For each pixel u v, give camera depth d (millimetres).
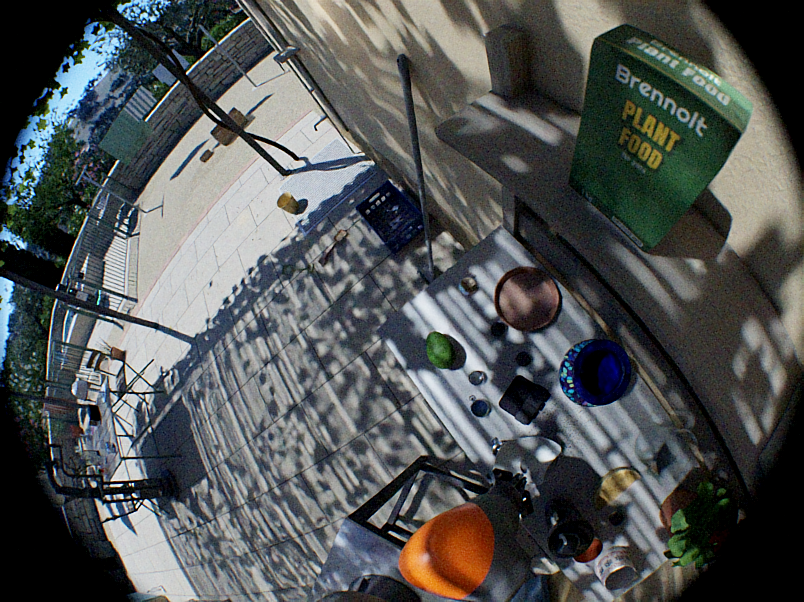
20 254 3894
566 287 788
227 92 4490
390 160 1647
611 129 174
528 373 649
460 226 1424
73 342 3873
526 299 698
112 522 2324
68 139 4244
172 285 2799
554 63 274
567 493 517
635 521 415
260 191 2630
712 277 197
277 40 1258
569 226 274
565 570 431
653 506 410
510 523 297
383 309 1782
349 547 620
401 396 1583
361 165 2228
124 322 3229
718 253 198
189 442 2035
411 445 1477
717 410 159
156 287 2981
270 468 1700
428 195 1518
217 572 1516
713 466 345
